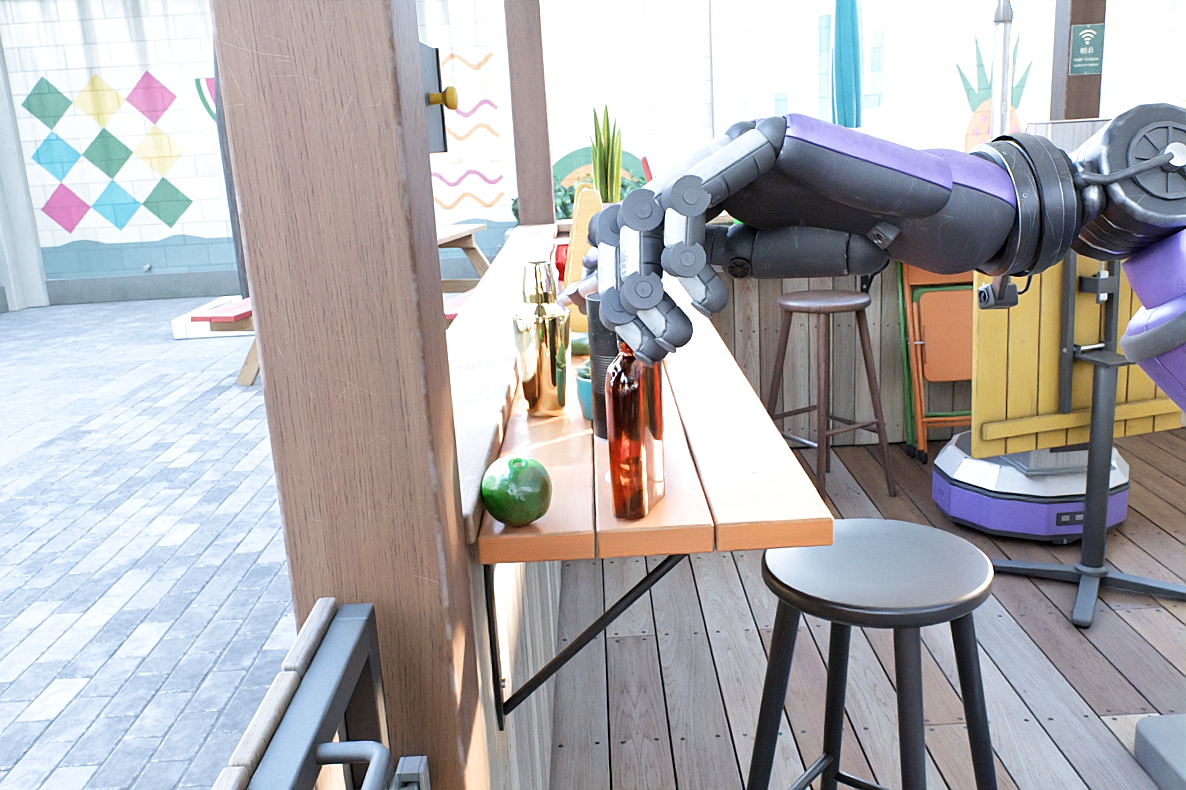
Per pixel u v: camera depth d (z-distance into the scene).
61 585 3.407
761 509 1.156
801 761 2.292
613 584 3.185
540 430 1.502
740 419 1.502
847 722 2.401
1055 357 2.891
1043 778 2.166
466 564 1.050
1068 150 2.990
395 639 0.931
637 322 0.648
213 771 2.351
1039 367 2.884
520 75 3.961
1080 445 3.191
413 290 0.854
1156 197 0.629
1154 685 2.483
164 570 3.482
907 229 0.645
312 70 0.809
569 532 1.123
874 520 1.653
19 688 2.762
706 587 3.130
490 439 1.301
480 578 1.252
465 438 1.310
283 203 0.834
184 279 9.612
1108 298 2.887
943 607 1.364
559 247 2.902
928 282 4.097
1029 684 2.516
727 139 0.630
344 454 0.887
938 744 2.300
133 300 9.657
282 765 0.663
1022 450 2.921
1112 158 0.633
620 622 2.941
